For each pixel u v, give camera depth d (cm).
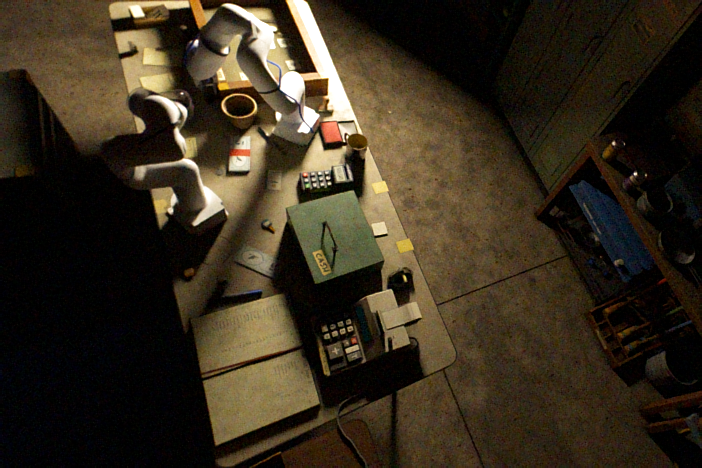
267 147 173.1
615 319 276.9
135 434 177.6
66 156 200.7
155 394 185.6
